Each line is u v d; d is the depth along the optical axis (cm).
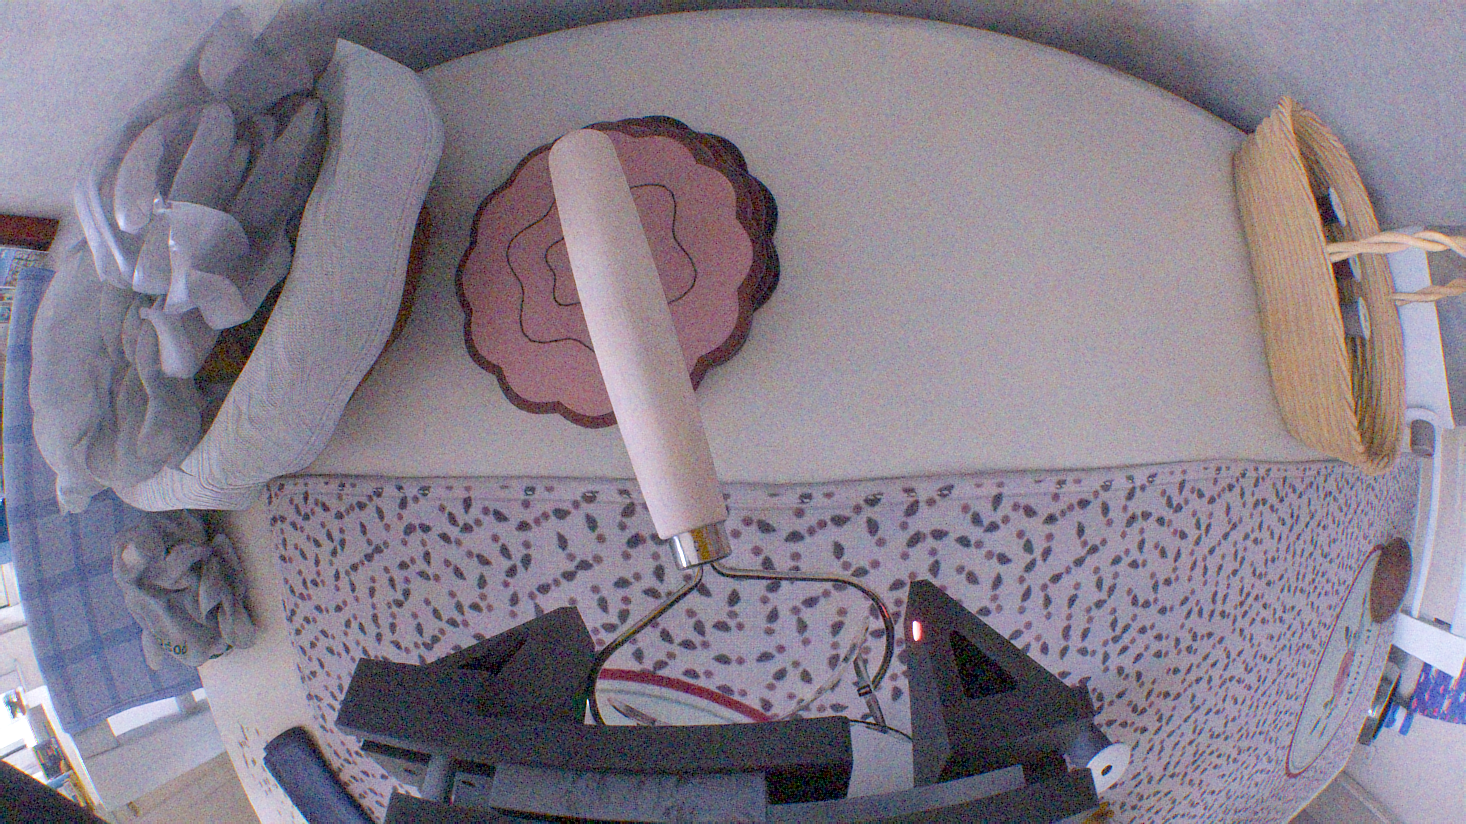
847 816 6.8
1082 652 20.2
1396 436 10.1
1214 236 18.0
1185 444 19.1
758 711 21.6
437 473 22.3
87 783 24.1
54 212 11.7
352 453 22.8
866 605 20.9
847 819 6.7
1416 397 9.7
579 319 19.8
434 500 22.3
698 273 19.3
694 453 13.2
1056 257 19.3
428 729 7.7
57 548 15.9
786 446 20.9
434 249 21.7
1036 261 19.4
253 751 26.0
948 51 18.9
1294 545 18.2
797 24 19.5
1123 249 18.9
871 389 20.5
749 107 20.1
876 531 20.7
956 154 19.4
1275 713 18.6
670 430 13.0
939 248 19.8
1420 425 9.6
